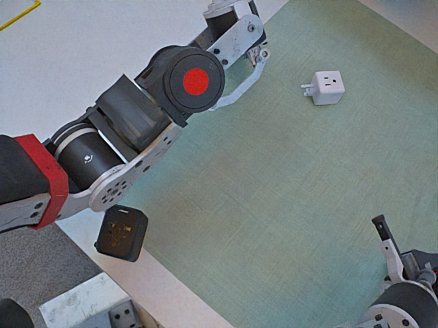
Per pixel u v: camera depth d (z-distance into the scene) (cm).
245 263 54.0
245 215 56.6
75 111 62.5
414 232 55.8
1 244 134.1
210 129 61.5
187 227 55.8
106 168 37.3
